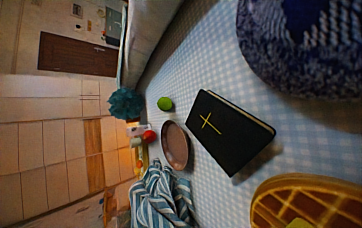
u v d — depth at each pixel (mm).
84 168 1759
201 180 264
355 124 85
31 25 1893
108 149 2011
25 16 1846
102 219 1282
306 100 112
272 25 63
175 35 333
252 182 164
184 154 309
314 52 54
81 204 1570
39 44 1938
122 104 527
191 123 245
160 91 451
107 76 2677
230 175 168
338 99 69
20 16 1795
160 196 296
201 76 248
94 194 1750
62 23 2222
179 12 308
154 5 243
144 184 402
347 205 70
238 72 176
